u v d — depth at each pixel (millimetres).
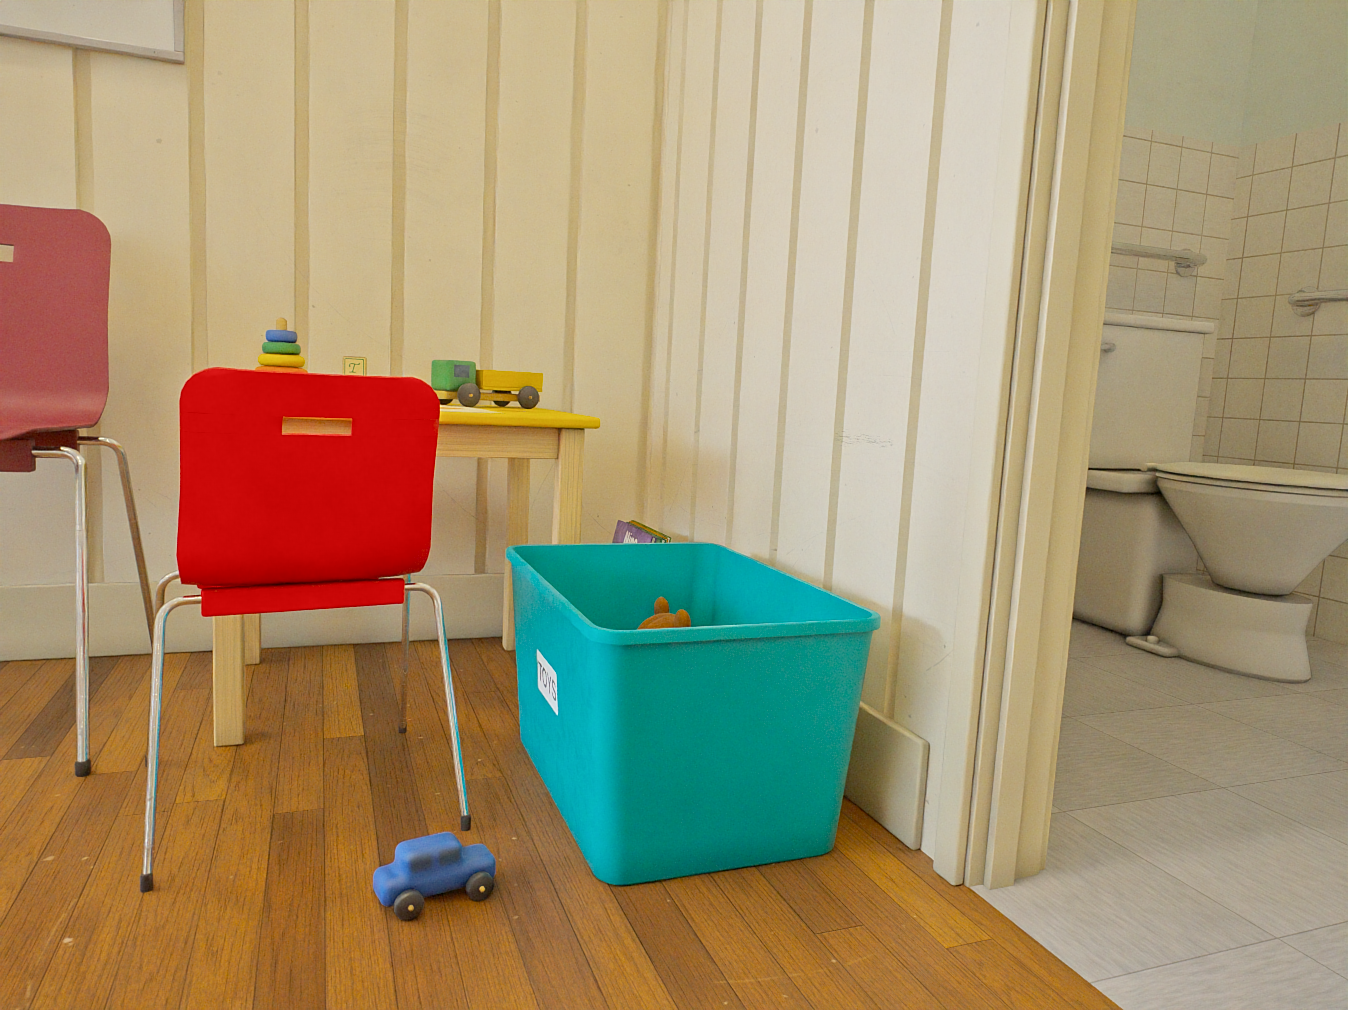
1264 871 1127
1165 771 1426
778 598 1309
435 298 1860
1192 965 926
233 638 1327
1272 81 2480
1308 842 1210
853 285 1312
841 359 1323
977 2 1046
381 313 1827
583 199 1939
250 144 1707
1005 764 1034
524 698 1360
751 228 1592
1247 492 1882
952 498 1085
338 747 1361
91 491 1703
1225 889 1079
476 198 1862
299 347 1608
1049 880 1079
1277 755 1518
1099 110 975
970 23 1057
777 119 1503
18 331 1503
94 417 1492
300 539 1047
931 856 1120
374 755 1339
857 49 1279
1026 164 958
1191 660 2066
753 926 958
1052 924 987
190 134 1682
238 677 1336
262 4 1684
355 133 1767
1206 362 2631
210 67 1668
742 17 1629
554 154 1906
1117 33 970
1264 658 1951
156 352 1698
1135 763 1453
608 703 973
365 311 1816
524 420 1415
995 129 1017
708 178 1774
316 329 1789
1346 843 1213
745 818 1057
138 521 1573
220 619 1317
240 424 967
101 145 1625
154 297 1685
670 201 1961
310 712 1495
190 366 1721
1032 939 960
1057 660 1057
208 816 1133
